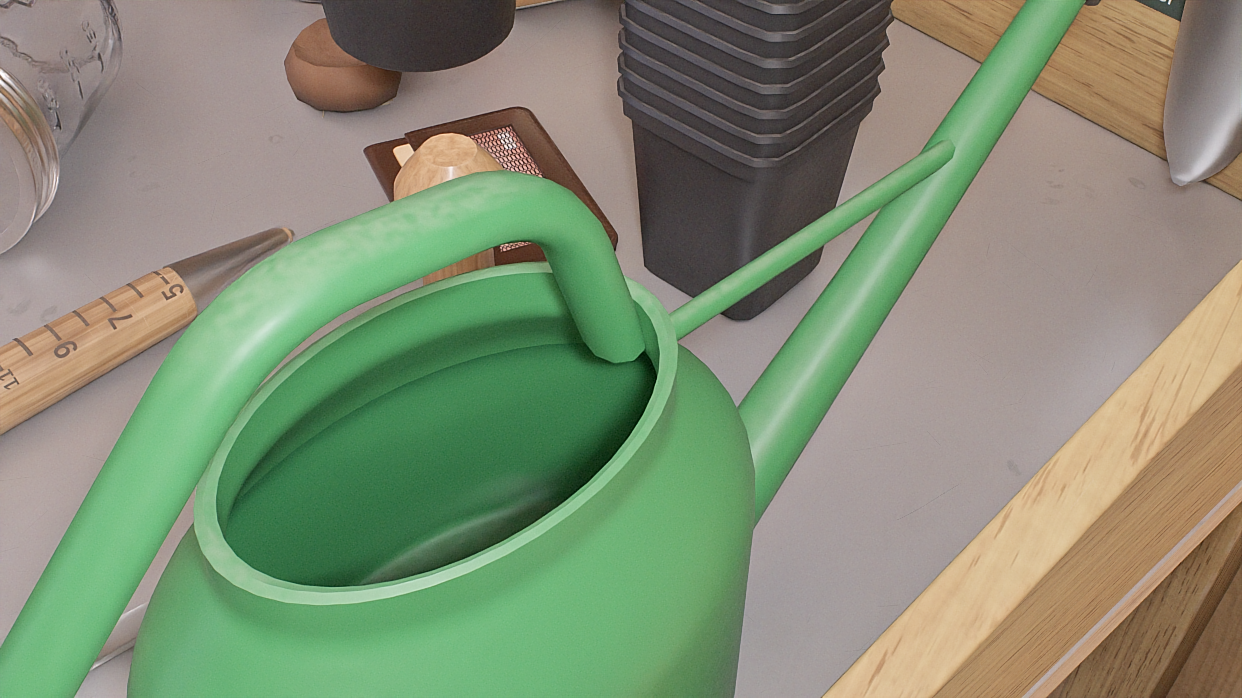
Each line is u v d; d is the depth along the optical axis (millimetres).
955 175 389
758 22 411
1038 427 477
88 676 399
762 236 475
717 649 325
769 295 508
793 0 404
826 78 441
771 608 421
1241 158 559
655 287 524
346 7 461
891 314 516
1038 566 332
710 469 303
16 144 483
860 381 491
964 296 524
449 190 244
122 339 472
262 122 593
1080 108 607
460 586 252
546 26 653
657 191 492
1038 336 509
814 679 404
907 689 320
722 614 317
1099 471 344
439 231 236
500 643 262
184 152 577
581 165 577
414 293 302
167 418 216
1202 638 802
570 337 347
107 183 561
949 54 644
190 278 487
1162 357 359
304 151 579
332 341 291
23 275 521
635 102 466
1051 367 498
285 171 569
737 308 504
